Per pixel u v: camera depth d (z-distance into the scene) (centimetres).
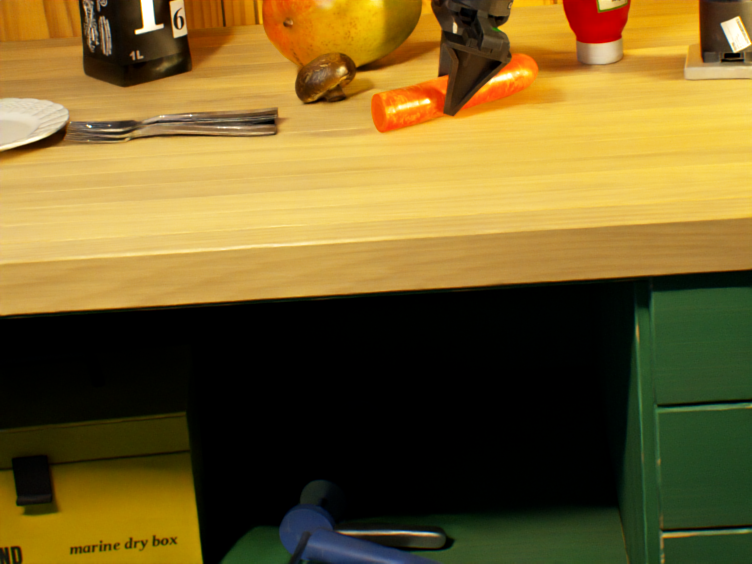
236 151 178.4
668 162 166.3
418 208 160.2
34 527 188.1
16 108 192.9
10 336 232.9
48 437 185.8
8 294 156.7
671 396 159.6
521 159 170.0
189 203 165.8
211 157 177.3
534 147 172.9
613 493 201.6
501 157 171.0
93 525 188.4
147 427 186.0
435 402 225.2
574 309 229.8
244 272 155.6
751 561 163.3
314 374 233.0
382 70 200.3
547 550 191.8
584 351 231.2
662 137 172.8
